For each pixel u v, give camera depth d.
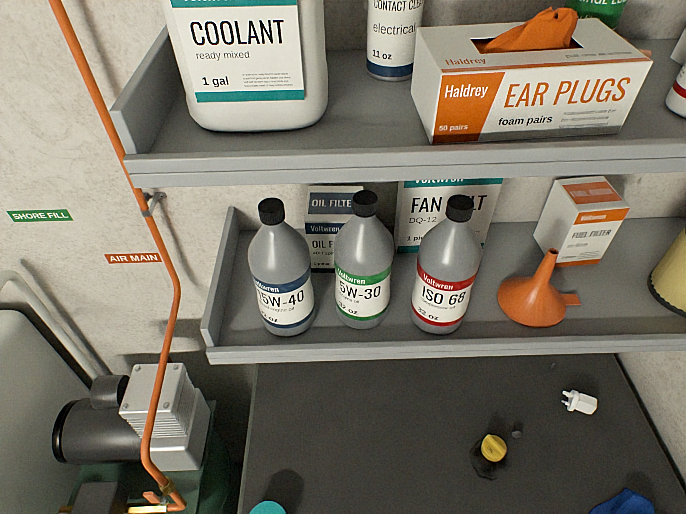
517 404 1.081
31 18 0.611
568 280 0.788
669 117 0.502
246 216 0.869
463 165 0.449
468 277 0.619
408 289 0.780
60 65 0.656
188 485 1.006
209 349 0.684
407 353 0.695
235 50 0.425
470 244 0.597
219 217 0.869
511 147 0.439
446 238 0.594
